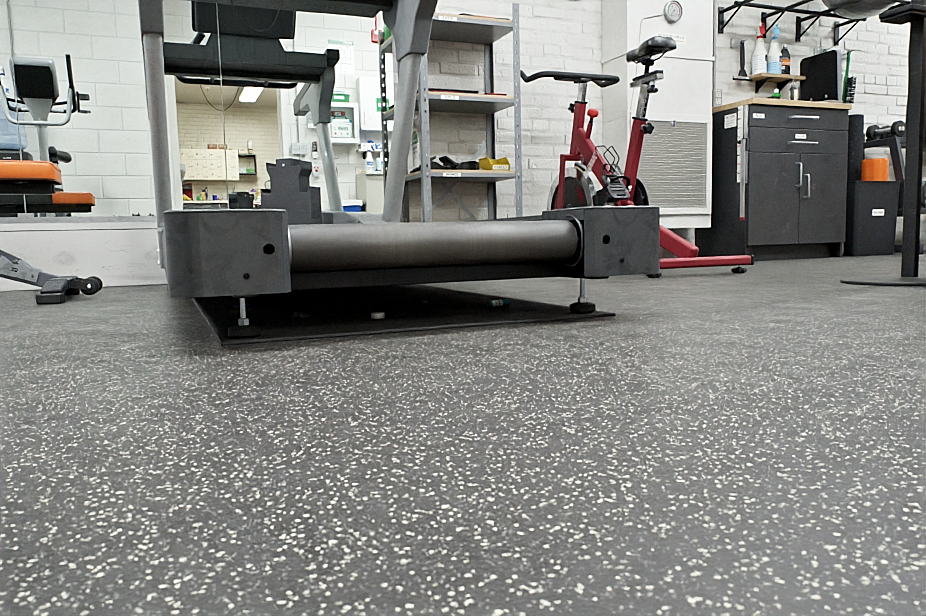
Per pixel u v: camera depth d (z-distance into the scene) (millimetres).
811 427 631
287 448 608
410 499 481
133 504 485
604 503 465
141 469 561
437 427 664
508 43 3877
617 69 3973
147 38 2396
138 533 436
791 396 751
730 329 1277
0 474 558
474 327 1400
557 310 1621
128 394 848
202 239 1130
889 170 5067
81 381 939
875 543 396
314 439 634
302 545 413
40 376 984
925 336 1137
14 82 3026
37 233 3066
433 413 717
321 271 1412
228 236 1145
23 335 1460
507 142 3926
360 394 815
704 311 1578
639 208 1441
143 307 2059
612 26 3991
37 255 3072
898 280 2169
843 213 4321
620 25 3923
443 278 1511
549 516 446
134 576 379
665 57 3979
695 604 336
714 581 357
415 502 476
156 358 1115
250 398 809
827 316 1430
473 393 805
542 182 4029
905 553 383
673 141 4039
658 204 4033
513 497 480
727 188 4175
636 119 3175
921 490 474
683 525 427
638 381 847
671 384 826
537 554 393
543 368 946
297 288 1396
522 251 1396
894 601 334
